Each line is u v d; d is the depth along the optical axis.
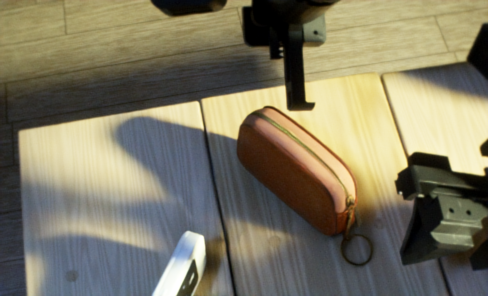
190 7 0.545
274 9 0.563
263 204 0.721
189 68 1.741
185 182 0.734
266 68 1.734
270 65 1.738
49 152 0.754
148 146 0.754
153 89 1.718
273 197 0.724
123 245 0.706
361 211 0.714
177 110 0.772
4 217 1.583
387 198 0.719
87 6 1.838
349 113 0.764
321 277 0.686
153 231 0.711
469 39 1.755
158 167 0.742
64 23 1.816
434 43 1.752
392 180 0.728
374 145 0.746
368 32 1.773
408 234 0.534
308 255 0.696
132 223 0.716
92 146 0.756
